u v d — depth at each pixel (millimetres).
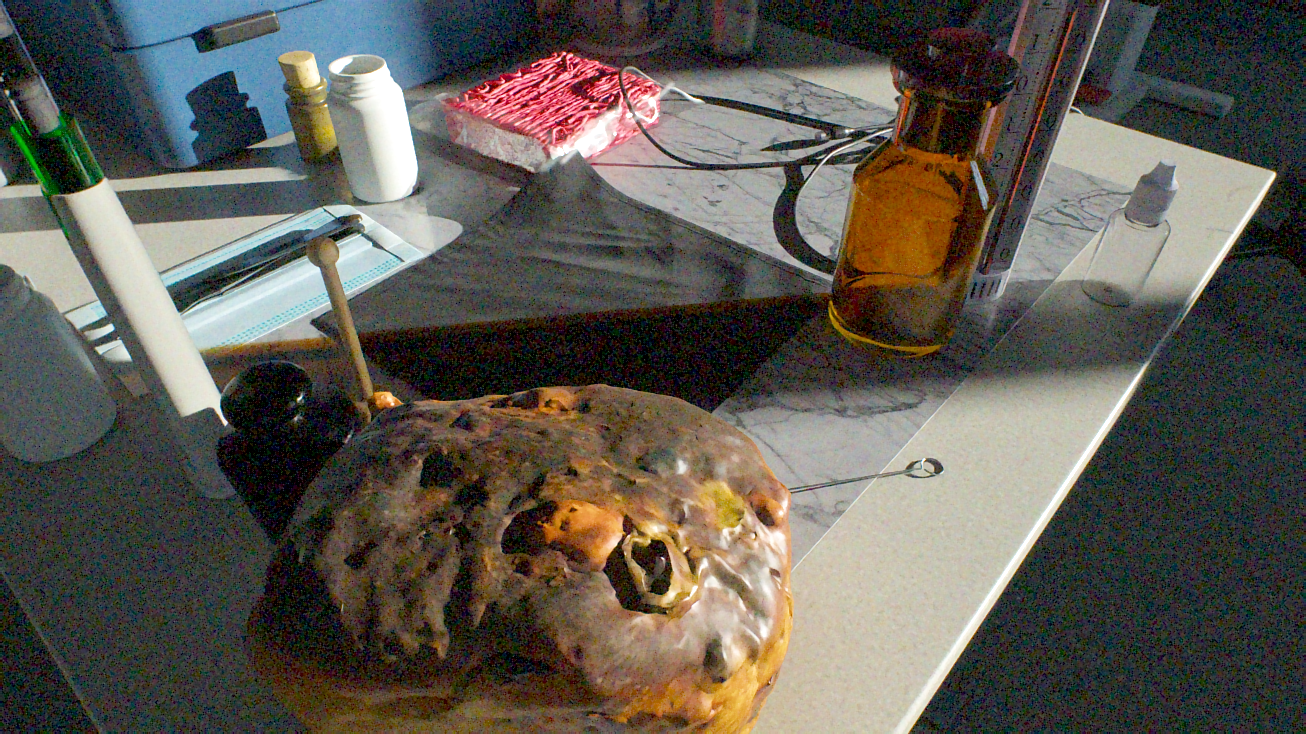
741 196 566
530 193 539
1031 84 393
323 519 241
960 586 337
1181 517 1366
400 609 223
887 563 345
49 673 1145
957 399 420
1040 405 417
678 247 516
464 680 223
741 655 235
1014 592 1255
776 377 428
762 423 403
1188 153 623
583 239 522
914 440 398
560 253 510
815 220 543
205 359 434
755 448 288
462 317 461
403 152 541
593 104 595
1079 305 480
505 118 578
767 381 425
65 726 1090
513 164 590
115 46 524
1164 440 1497
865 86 712
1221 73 2771
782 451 389
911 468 385
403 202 556
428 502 248
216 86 570
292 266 494
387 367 429
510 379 423
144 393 414
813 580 339
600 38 745
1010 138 412
